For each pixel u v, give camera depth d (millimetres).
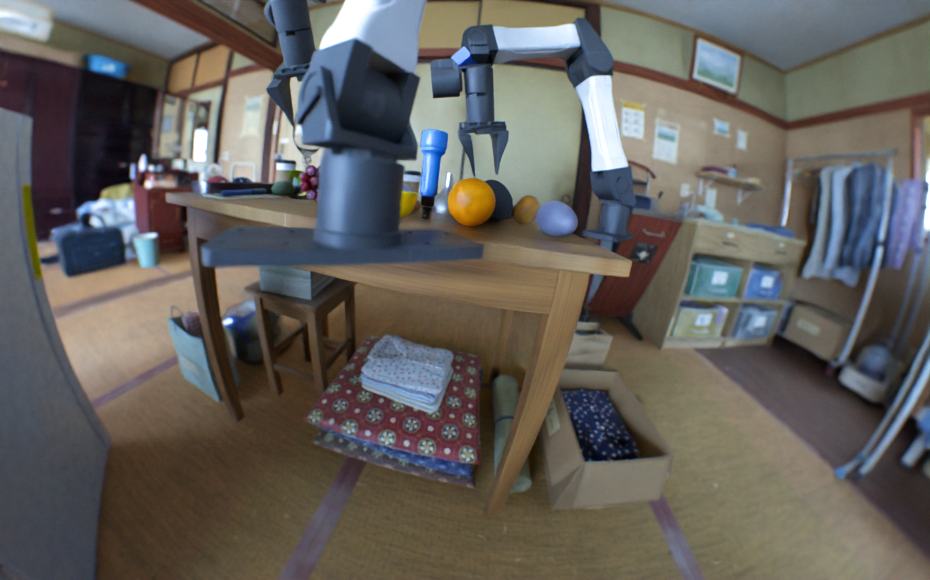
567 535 314
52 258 654
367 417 494
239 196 404
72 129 923
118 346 491
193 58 1925
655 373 887
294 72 304
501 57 414
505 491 358
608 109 412
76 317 467
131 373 433
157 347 591
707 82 1226
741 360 861
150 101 1672
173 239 1446
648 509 331
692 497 320
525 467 455
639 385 821
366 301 1439
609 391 644
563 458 402
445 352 688
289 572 189
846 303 602
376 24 129
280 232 154
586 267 254
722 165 1318
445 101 1631
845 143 644
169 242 1410
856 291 547
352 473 444
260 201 394
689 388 750
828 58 634
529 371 341
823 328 619
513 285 303
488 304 310
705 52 1154
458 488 447
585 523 336
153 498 186
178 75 1996
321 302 565
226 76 1835
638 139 1420
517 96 1524
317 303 556
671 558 199
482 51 374
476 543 312
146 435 300
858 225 496
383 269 326
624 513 339
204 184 396
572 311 296
